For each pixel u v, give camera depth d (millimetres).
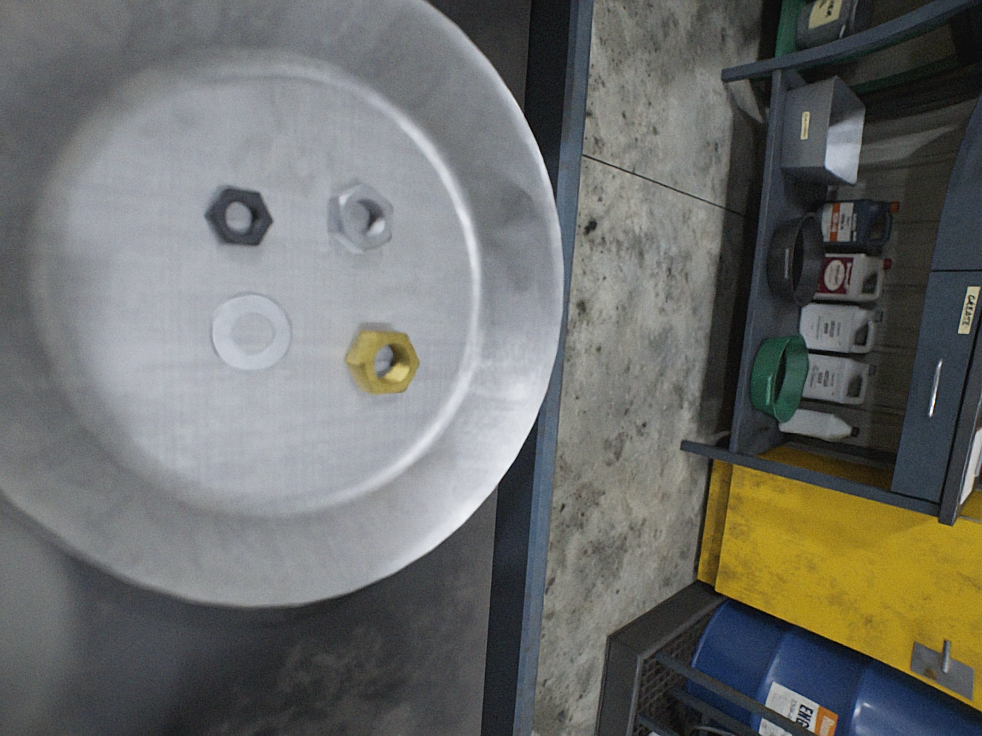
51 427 103
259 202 129
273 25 121
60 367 110
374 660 201
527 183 168
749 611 2309
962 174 1471
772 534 2129
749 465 1973
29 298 104
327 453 158
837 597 1959
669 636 2058
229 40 119
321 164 143
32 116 97
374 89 148
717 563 2345
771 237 1943
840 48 1665
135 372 122
